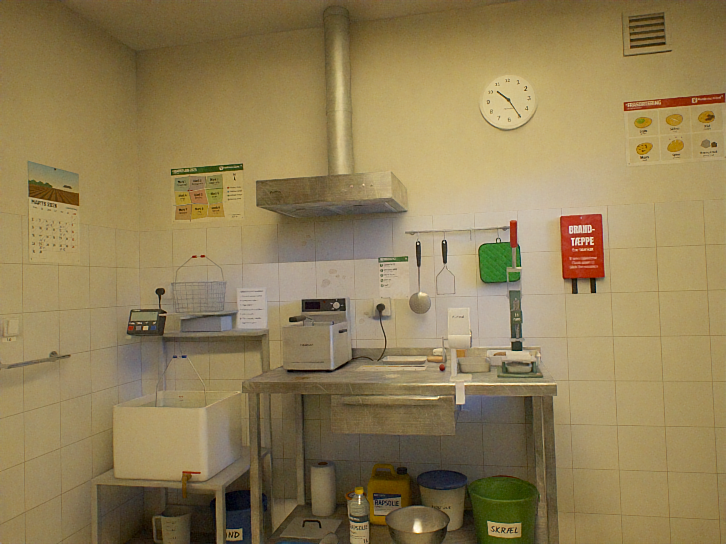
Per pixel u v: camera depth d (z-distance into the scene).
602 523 2.589
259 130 2.989
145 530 3.047
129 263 3.028
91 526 2.670
